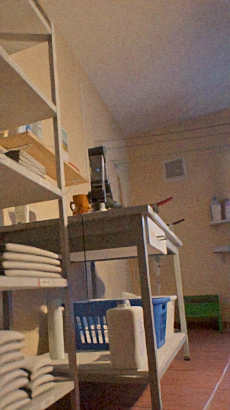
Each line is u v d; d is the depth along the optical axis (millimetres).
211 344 3386
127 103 4500
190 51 3577
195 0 2944
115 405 1734
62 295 2595
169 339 2387
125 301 1606
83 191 3300
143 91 4249
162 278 4999
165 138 5152
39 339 2201
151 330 1470
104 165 1977
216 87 4253
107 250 1757
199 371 2331
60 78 3078
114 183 4439
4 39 1627
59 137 1555
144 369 1528
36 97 1432
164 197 5084
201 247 4783
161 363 1633
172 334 2568
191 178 4925
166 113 4814
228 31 3326
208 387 1951
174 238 2364
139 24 3175
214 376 2180
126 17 3085
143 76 3950
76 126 3328
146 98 4408
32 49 2603
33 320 2158
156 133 5224
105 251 1795
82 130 3483
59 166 1567
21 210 1922
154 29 3246
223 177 4725
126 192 5029
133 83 4073
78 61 3623
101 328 2108
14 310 1975
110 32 3252
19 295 2042
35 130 2195
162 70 3862
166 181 5050
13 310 1965
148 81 4051
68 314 1482
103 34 3272
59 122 1575
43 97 1449
